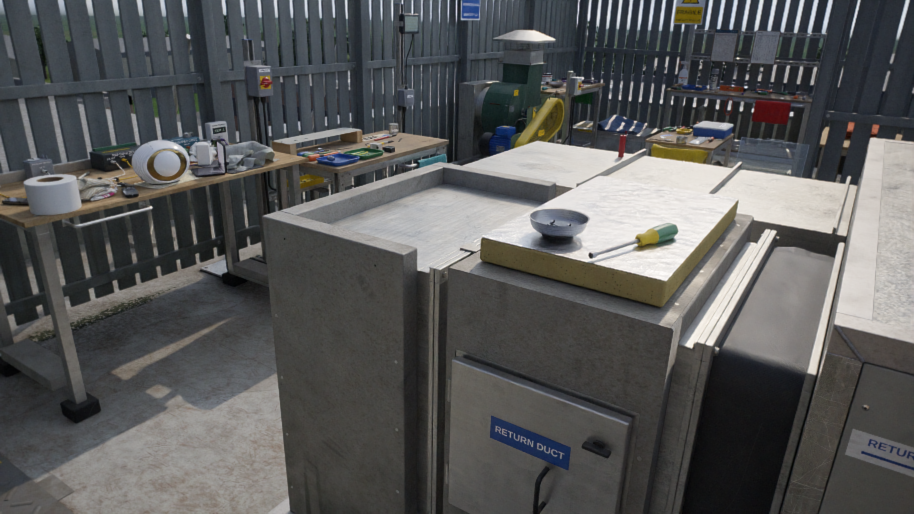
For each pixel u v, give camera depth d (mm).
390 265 1222
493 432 1166
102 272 3112
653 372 977
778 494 944
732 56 6264
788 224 1598
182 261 3482
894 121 3451
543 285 1073
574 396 1075
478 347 1160
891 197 1340
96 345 2890
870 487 800
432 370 1272
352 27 4183
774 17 6149
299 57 3860
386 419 1366
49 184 2095
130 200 2329
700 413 988
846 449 803
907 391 745
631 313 980
